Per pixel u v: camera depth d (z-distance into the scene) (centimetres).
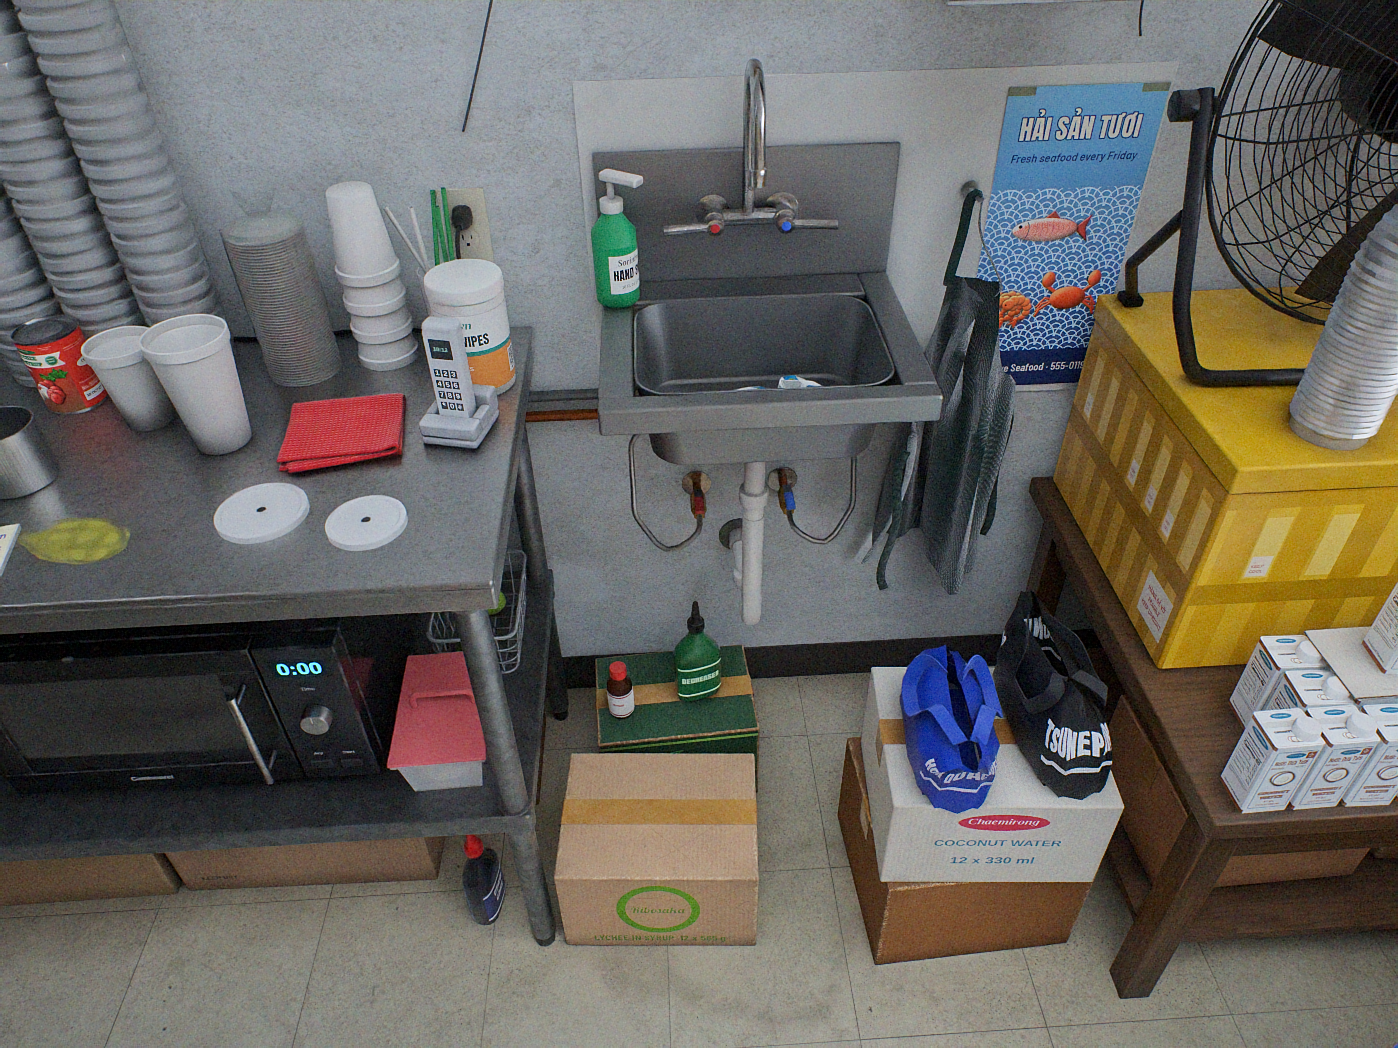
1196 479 132.1
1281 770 121.2
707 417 127.7
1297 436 126.9
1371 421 121.0
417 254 145.8
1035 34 136.6
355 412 138.5
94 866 172.8
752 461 139.2
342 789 149.4
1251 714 134.7
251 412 141.0
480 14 131.1
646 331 149.6
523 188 146.1
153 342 126.7
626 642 208.6
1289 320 150.6
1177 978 165.2
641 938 169.3
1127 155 147.6
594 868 158.9
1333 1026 158.8
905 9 133.7
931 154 146.0
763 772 198.5
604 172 137.4
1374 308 113.0
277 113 137.5
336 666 134.2
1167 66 140.0
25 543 119.3
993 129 144.2
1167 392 138.1
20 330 137.6
